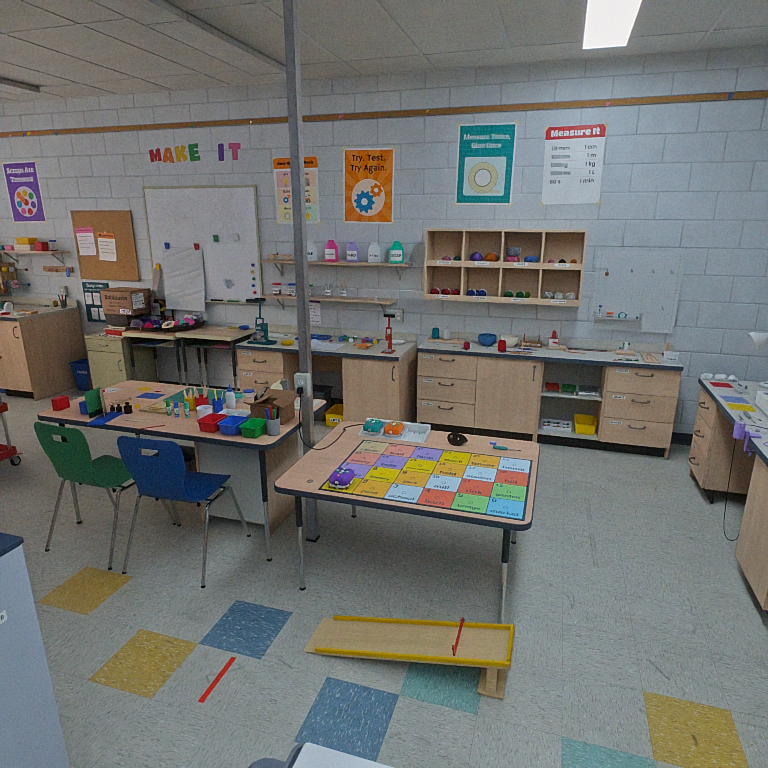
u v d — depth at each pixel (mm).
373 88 4511
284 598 2708
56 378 5823
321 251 5033
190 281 5485
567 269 4221
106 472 3133
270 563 2982
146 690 2178
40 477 3964
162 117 5129
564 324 4581
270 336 5173
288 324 5338
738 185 3962
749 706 2113
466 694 2164
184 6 3046
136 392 3520
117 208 5545
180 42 3505
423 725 2031
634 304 4352
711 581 2843
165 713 2078
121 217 5541
